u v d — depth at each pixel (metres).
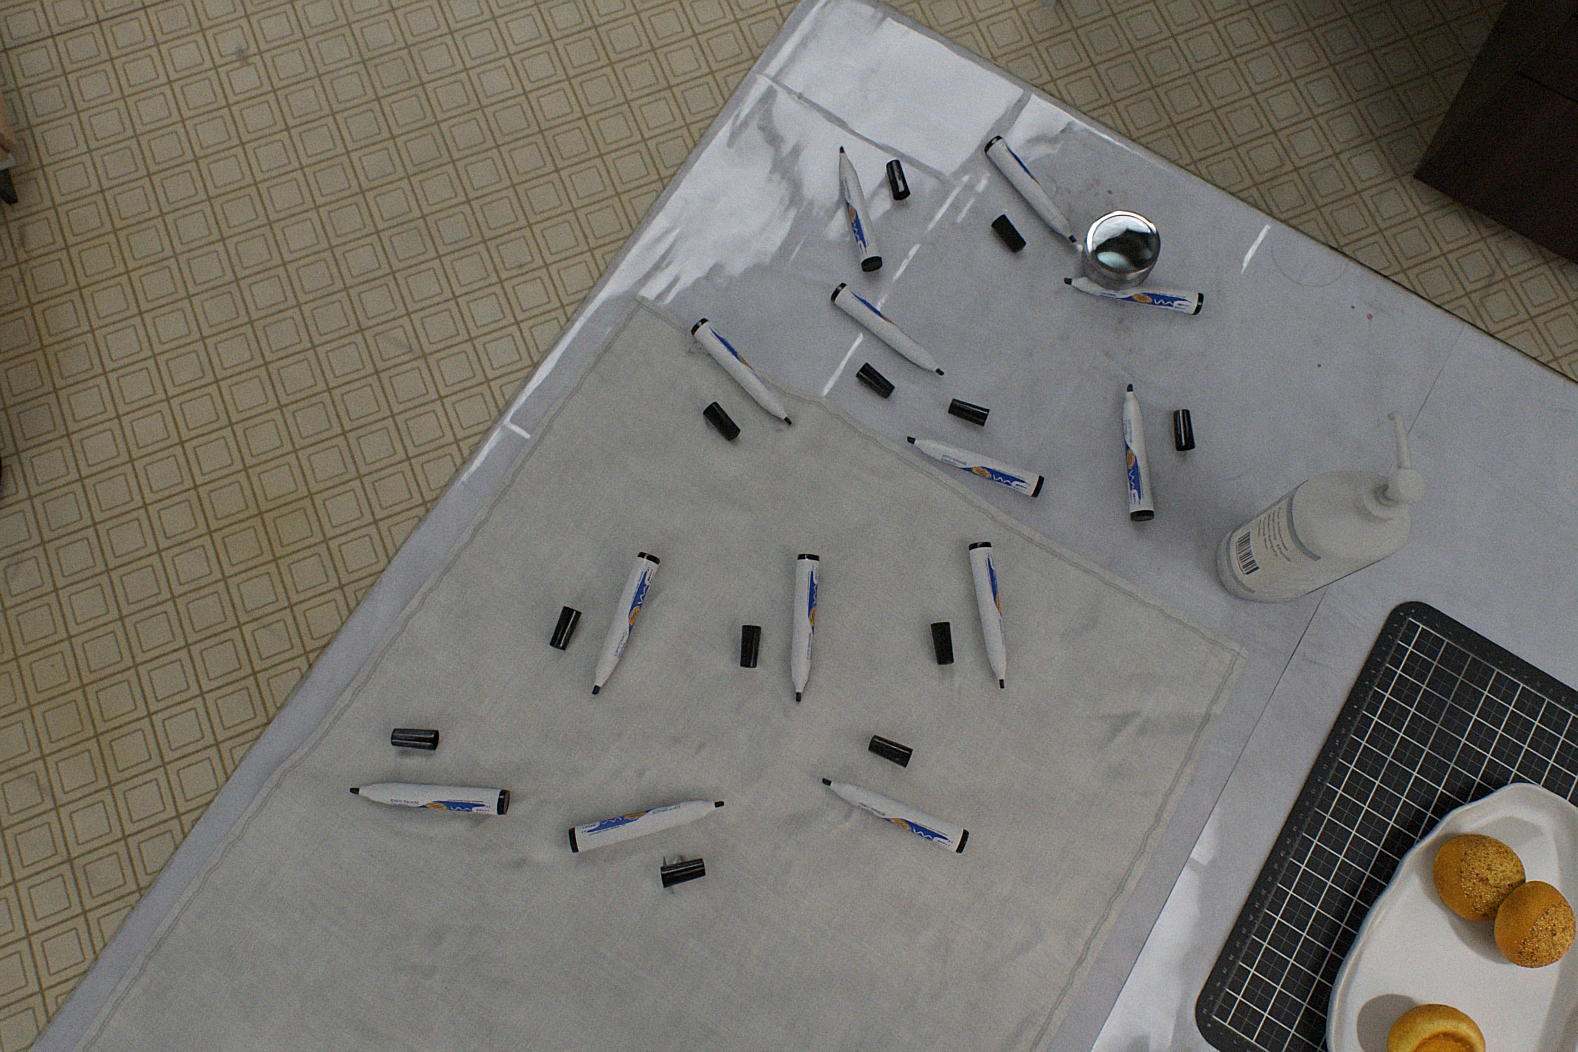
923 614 1.154
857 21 1.316
